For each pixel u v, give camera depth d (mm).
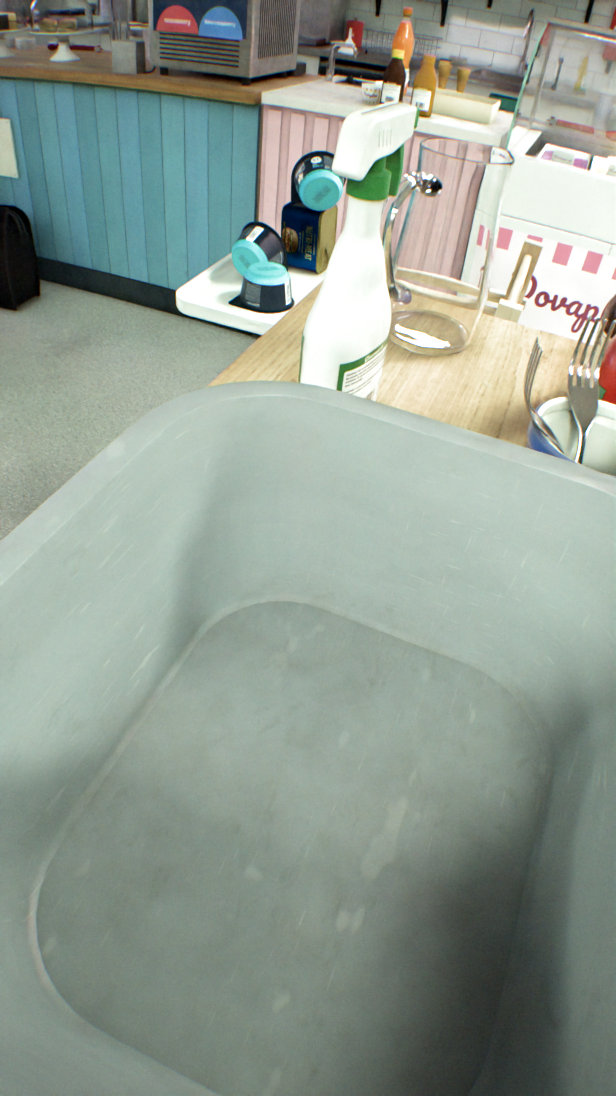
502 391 690
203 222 2400
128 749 356
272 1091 248
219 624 425
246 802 341
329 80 2253
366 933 300
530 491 345
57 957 277
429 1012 276
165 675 390
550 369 739
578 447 450
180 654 402
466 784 361
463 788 359
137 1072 232
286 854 324
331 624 434
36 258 2639
